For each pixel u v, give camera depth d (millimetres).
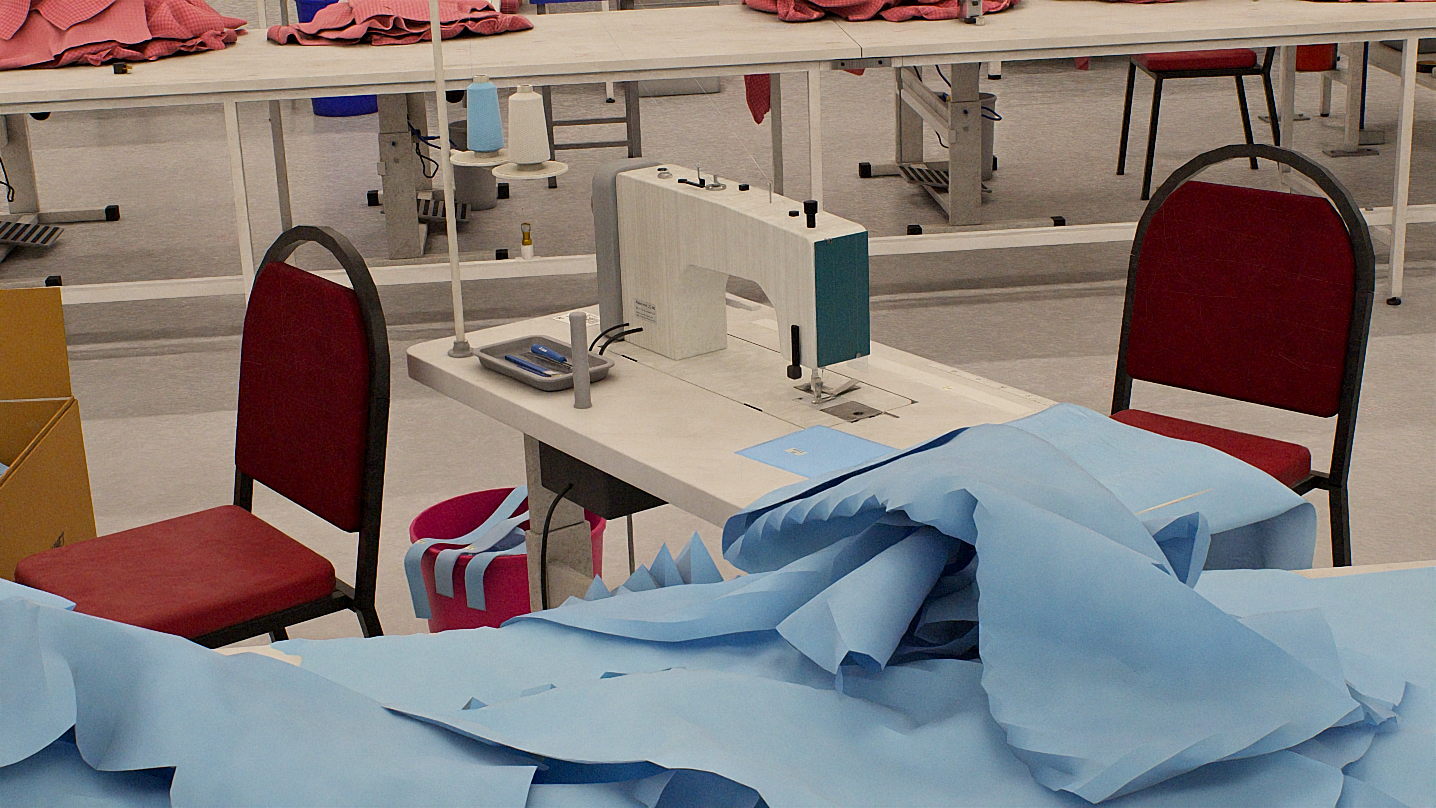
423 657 2113
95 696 1659
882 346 3083
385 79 5443
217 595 3000
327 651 2122
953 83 6669
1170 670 1769
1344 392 3399
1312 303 3403
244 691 1656
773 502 2262
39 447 3688
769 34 5815
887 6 6042
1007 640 1804
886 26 5875
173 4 5901
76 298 5725
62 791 1613
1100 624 1770
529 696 1811
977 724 1838
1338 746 1790
